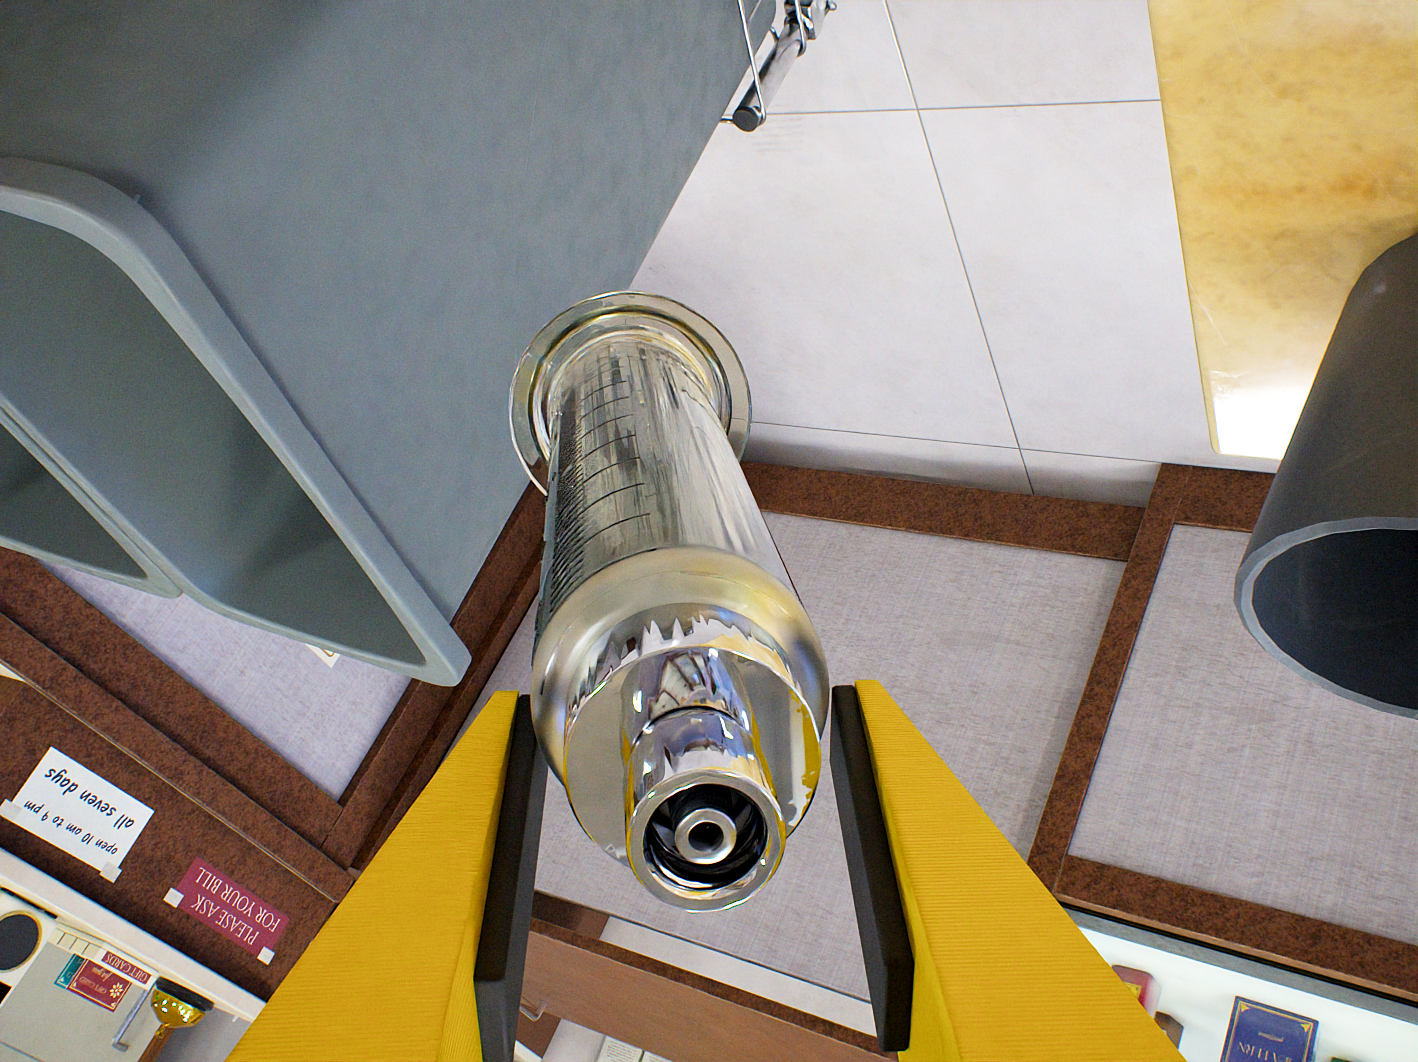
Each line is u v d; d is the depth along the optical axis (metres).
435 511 1.036
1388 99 0.320
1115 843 1.647
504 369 1.077
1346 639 0.347
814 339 2.026
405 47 0.902
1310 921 1.518
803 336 2.031
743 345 2.110
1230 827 1.612
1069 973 0.084
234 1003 1.809
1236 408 0.419
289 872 1.912
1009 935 0.088
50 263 0.986
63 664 1.575
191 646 1.762
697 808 0.089
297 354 0.865
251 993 1.887
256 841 1.841
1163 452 1.921
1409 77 0.314
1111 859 1.637
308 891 1.947
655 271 2.050
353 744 2.018
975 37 1.495
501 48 0.988
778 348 2.080
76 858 1.636
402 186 0.922
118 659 1.657
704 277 2.013
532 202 1.073
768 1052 1.869
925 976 0.088
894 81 1.585
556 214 1.108
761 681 0.098
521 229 1.067
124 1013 3.680
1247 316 0.388
